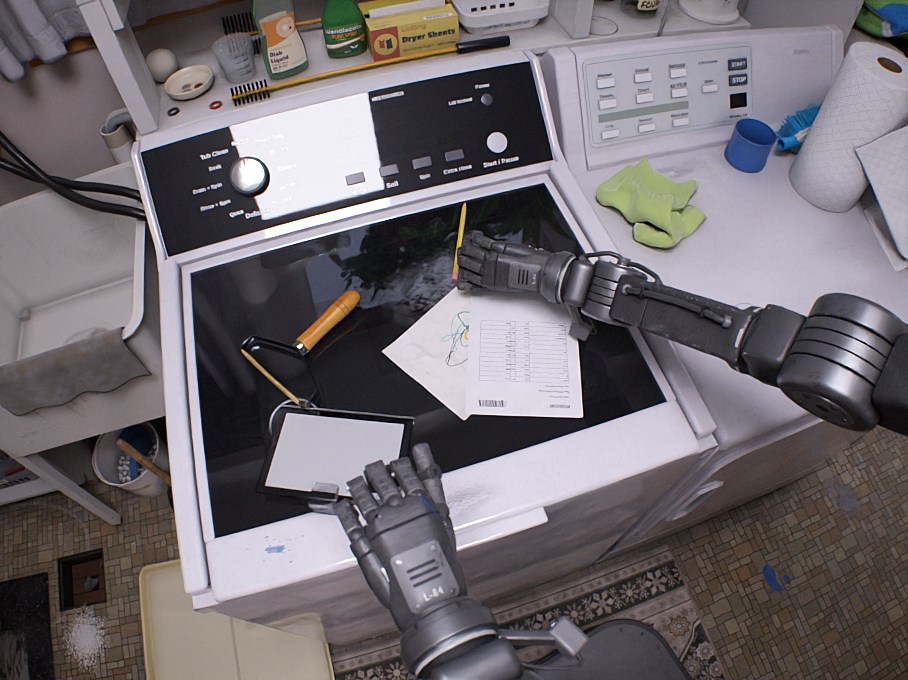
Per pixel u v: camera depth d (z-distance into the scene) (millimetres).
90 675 1350
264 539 639
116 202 1211
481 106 910
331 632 1092
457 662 313
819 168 895
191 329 795
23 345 1297
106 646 1396
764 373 503
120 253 1326
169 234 853
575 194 899
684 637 1388
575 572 1502
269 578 615
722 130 1025
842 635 1355
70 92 1111
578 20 1075
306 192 883
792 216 936
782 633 1377
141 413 1156
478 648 321
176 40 1114
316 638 1114
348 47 1071
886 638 1334
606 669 1150
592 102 942
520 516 650
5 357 1225
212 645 1403
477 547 768
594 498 738
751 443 800
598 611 1439
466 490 666
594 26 1143
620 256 668
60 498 1626
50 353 896
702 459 796
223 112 1014
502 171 937
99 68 1095
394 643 1411
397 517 378
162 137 844
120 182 1176
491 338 774
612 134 972
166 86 1034
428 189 920
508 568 1022
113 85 1141
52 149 1205
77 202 1045
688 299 563
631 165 997
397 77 897
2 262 1210
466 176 924
